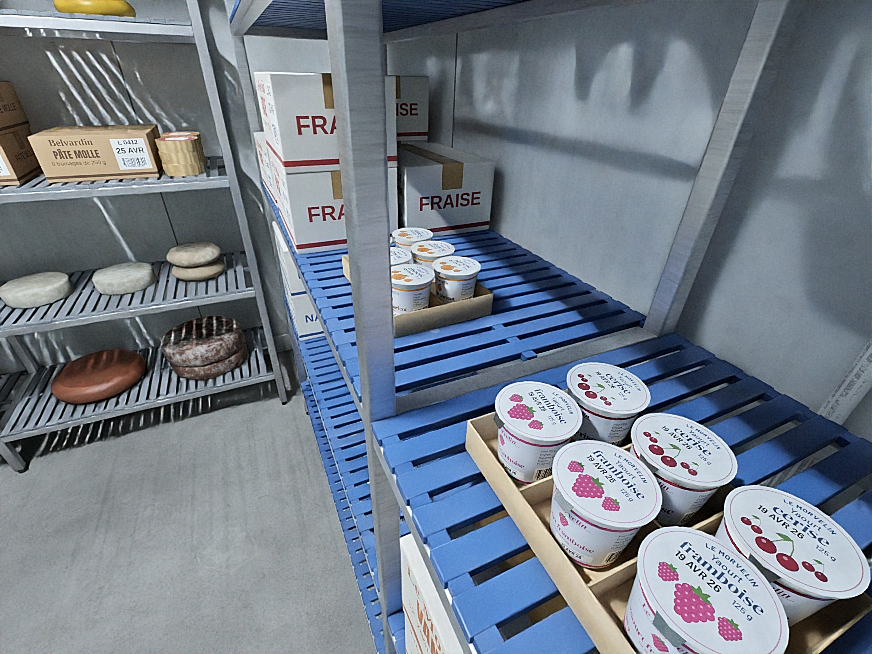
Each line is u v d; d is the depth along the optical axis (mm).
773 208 464
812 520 251
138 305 1461
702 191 473
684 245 506
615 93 617
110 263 1762
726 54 475
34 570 1274
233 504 1482
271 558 1320
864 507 340
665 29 531
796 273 457
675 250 518
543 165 792
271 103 683
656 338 558
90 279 1634
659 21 536
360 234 310
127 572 1274
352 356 507
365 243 315
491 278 722
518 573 289
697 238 491
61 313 1402
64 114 1476
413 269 566
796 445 397
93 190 1243
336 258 778
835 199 414
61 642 1115
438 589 303
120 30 1100
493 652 249
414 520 326
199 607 1195
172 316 1978
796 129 431
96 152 1247
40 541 1352
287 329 2268
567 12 603
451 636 358
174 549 1338
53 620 1159
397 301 547
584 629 260
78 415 1571
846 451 392
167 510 1457
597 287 730
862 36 374
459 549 302
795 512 256
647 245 621
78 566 1287
